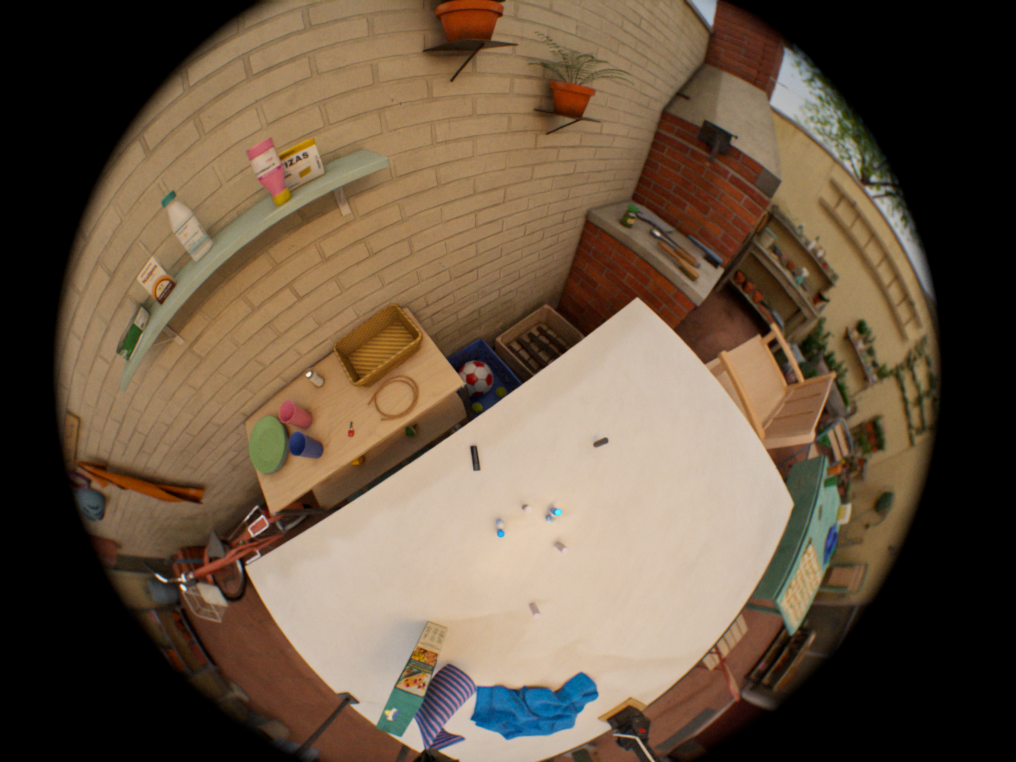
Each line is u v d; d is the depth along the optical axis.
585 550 0.523
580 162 0.822
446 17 0.130
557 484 0.606
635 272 1.163
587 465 0.629
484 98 0.422
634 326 0.844
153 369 0.252
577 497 0.590
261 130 0.186
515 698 0.264
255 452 0.599
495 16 0.139
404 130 0.408
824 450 1.266
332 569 0.457
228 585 0.691
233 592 0.676
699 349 1.823
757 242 1.463
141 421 0.230
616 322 0.847
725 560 0.449
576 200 1.029
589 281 1.489
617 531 0.543
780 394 1.094
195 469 0.532
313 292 0.608
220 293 0.369
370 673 0.288
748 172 0.555
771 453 1.359
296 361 0.730
